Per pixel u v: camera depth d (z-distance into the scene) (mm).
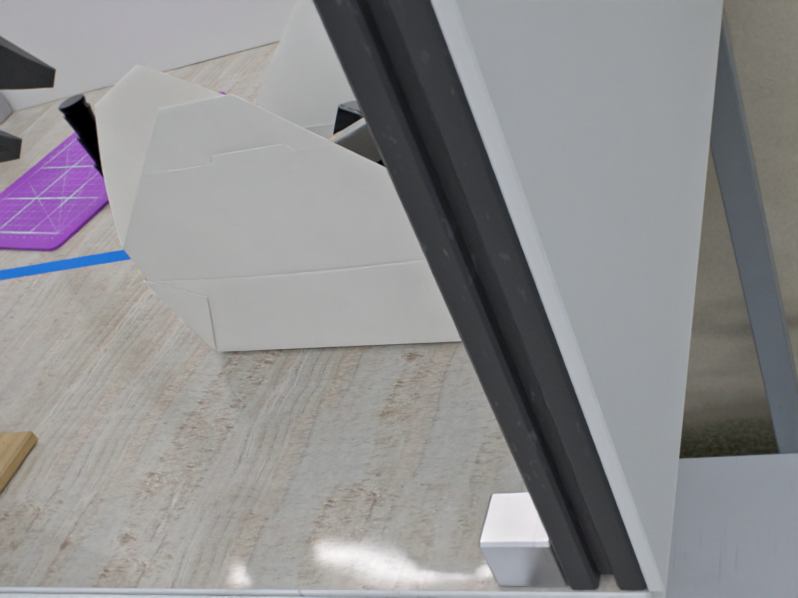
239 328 587
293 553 462
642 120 432
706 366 1236
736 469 1164
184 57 1072
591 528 374
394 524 453
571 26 342
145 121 604
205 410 575
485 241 291
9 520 563
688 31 573
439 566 425
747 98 997
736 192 956
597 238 343
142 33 1066
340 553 452
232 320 583
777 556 1059
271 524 483
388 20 261
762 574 1049
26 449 605
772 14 936
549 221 296
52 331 719
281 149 463
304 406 544
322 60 636
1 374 698
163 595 477
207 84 1008
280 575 455
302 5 620
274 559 464
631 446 354
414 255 492
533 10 304
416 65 260
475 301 307
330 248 506
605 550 369
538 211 288
